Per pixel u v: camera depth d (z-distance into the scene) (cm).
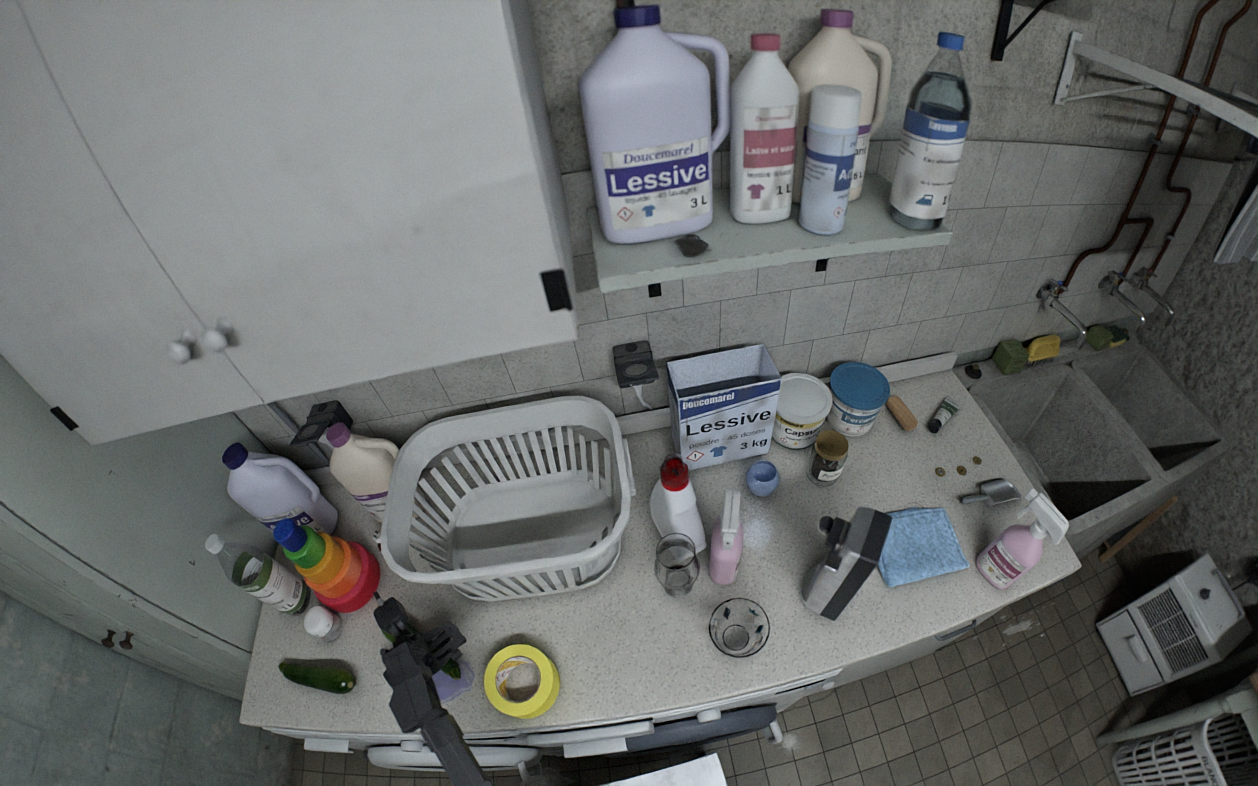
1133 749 88.9
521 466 99.6
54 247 30.7
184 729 90.6
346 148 34.4
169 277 37.9
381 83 31.4
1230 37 51.3
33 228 28.4
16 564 43.0
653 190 59.6
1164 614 98.6
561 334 52.8
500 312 49.4
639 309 91.4
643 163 56.7
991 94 66.9
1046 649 130.3
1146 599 105.9
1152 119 69.0
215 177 32.6
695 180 60.1
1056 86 65.2
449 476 107.6
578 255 81.0
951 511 87.2
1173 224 91.3
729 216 68.6
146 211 32.4
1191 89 39.7
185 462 75.1
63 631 64.9
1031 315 109.9
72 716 58.6
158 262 36.3
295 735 74.9
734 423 93.3
